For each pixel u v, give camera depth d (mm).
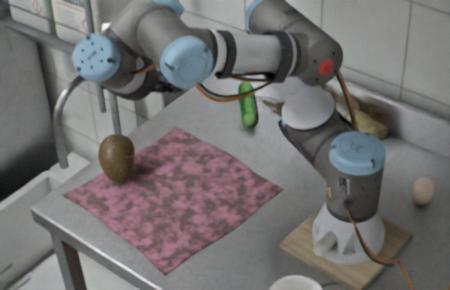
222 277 1225
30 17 1921
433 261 1229
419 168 1426
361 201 1154
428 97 1443
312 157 1199
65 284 1526
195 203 1372
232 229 1313
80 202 1383
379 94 1494
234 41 931
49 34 1909
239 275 1227
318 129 1192
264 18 1064
